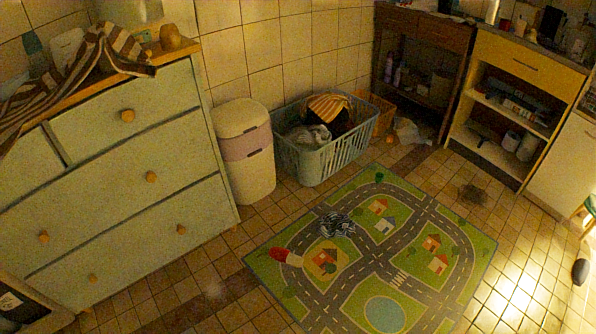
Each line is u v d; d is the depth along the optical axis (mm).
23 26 487
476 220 1157
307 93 1542
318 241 1126
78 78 426
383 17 1452
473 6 1249
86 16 621
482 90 1303
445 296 890
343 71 1633
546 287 823
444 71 1540
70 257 619
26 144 409
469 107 1536
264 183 1259
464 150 1488
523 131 1343
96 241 670
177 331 816
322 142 1199
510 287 867
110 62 467
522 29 871
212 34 989
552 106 1110
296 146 1185
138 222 756
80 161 535
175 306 893
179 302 908
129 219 732
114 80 502
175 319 852
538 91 1153
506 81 1310
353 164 1490
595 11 698
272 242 1127
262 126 1062
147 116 615
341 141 1326
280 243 1123
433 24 1218
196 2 863
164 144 692
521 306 791
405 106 1976
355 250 1086
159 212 797
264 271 1023
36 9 491
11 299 535
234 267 1039
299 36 1276
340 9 1329
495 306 819
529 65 901
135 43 515
